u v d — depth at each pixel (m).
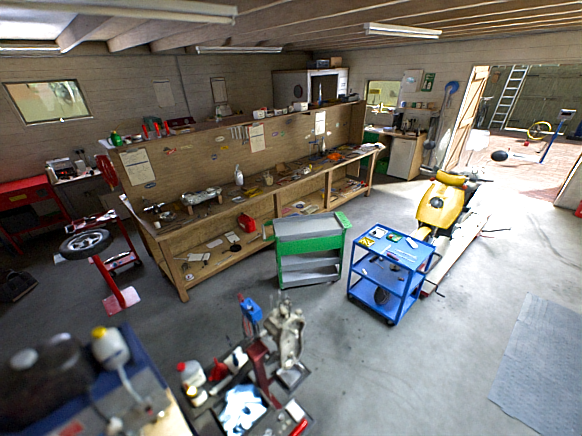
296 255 2.850
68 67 3.563
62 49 3.202
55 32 2.805
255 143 3.006
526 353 2.119
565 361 2.052
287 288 2.859
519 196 4.504
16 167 3.592
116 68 3.914
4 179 3.558
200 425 1.787
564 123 7.658
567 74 7.244
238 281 2.985
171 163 2.652
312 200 4.217
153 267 3.264
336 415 1.805
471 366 2.053
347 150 4.235
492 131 8.538
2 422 0.738
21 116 3.506
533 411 1.772
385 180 5.360
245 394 1.408
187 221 2.431
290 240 2.431
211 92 5.022
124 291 2.915
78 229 2.645
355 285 2.674
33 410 0.707
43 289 3.005
